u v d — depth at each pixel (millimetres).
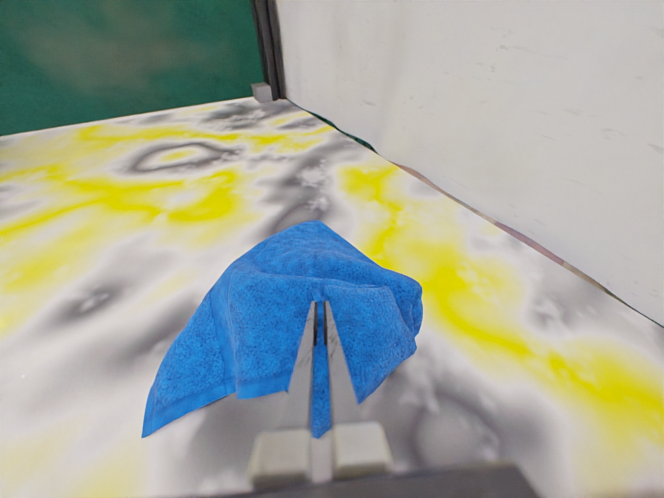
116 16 689
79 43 677
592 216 231
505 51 222
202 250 244
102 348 174
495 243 280
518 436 154
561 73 199
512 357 189
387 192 338
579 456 149
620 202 210
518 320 212
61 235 245
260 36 478
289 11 434
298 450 54
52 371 162
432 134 332
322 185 339
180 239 252
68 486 126
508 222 300
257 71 1032
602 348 199
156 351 175
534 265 260
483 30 232
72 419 145
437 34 259
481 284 237
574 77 194
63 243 238
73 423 144
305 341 104
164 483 130
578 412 166
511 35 214
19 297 196
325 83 464
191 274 223
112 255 232
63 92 717
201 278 221
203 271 226
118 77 772
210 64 908
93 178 315
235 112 509
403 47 291
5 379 157
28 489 125
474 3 228
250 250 225
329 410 134
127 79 789
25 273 212
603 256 237
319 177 353
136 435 142
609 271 237
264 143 417
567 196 241
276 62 519
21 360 165
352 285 181
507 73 227
